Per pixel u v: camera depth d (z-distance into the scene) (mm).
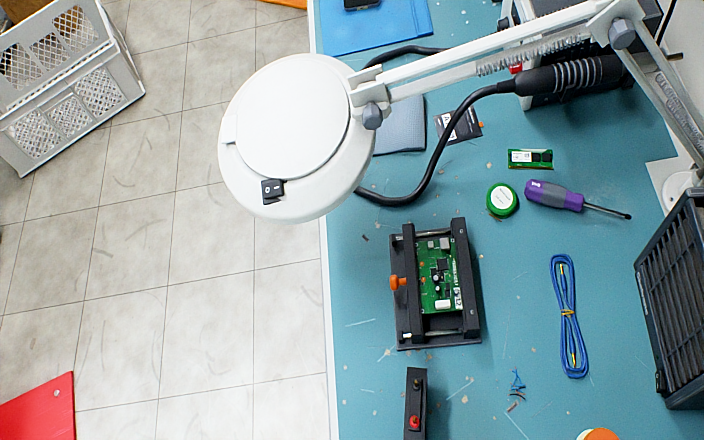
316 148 488
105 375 1696
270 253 1782
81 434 1628
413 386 588
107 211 1971
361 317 724
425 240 751
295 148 491
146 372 1677
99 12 2263
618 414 623
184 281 1792
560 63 710
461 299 678
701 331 527
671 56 705
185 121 2094
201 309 1738
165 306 1764
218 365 1647
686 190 544
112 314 1785
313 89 517
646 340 652
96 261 1886
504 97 837
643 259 654
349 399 681
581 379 645
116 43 2028
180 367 1665
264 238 1811
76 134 2129
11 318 1845
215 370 1642
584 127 790
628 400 627
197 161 1999
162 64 2250
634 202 728
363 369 694
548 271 708
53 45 2421
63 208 2012
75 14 2434
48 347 1773
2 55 2356
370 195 790
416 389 586
